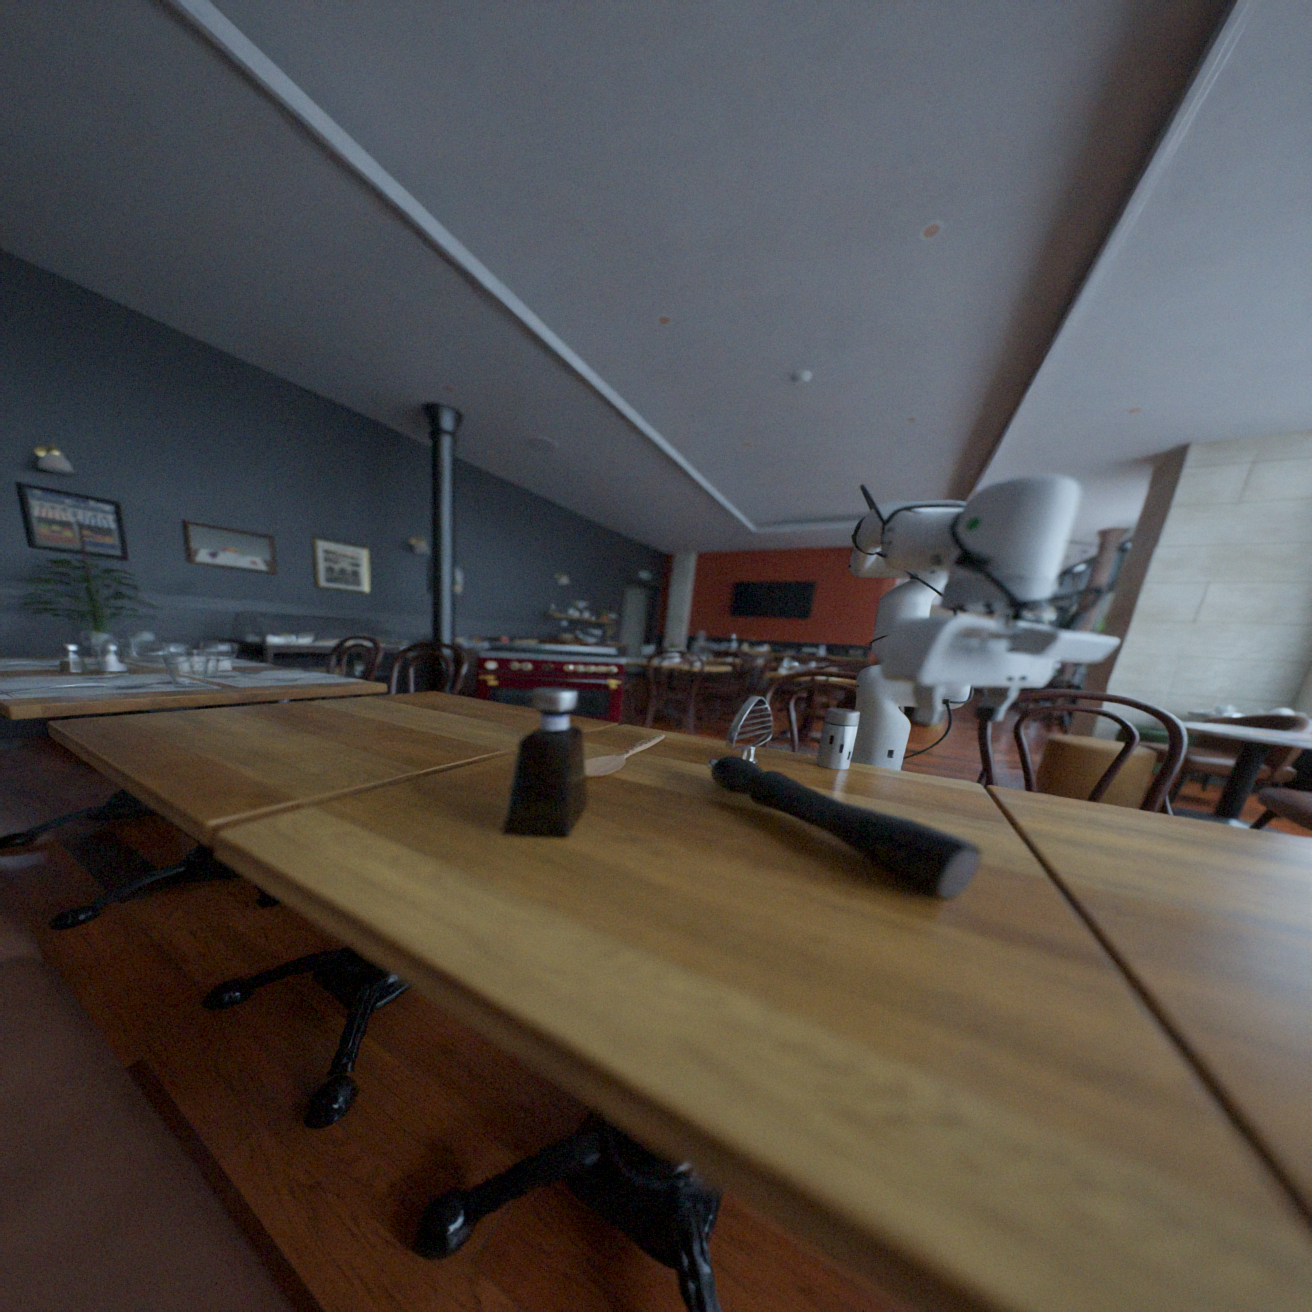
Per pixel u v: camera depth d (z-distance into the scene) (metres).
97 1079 0.361
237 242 1.952
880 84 1.363
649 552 7.755
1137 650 3.419
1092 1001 0.238
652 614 8.411
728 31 1.267
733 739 0.615
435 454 3.368
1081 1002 0.237
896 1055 0.199
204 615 2.924
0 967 0.459
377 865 0.328
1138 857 0.425
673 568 8.119
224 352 2.768
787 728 3.927
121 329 2.411
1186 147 1.379
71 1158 0.302
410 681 1.789
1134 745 1.077
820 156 1.572
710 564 7.901
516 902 0.294
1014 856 0.411
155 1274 0.252
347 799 0.446
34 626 2.350
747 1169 0.157
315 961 0.865
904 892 0.336
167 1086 0.685
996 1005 0.231
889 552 0.444
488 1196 0.544
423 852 0.351
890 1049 0.201
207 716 0.764
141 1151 0.315
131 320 2.434
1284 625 3.058
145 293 2.303
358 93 1.471
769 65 1.335
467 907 0.285
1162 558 3.285
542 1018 0.206
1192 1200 0.151
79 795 1.710
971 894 0.339
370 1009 0.773
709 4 1.216
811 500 5.186
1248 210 1.554
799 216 1.795
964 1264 0.131
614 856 0.364
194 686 1.059
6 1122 0.321
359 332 2.507
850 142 1.523
